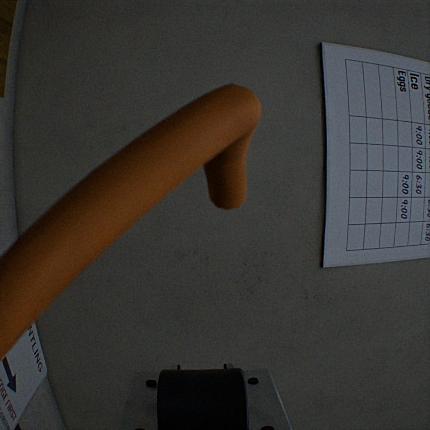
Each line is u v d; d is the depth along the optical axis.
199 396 0.146
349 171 0.589
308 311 0.631
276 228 0.605
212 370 0.166
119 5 0.534
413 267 0.630
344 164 0.586
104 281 0.606
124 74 0.555
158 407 0.142
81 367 0.633
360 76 0.564
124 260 0.602
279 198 0.597
